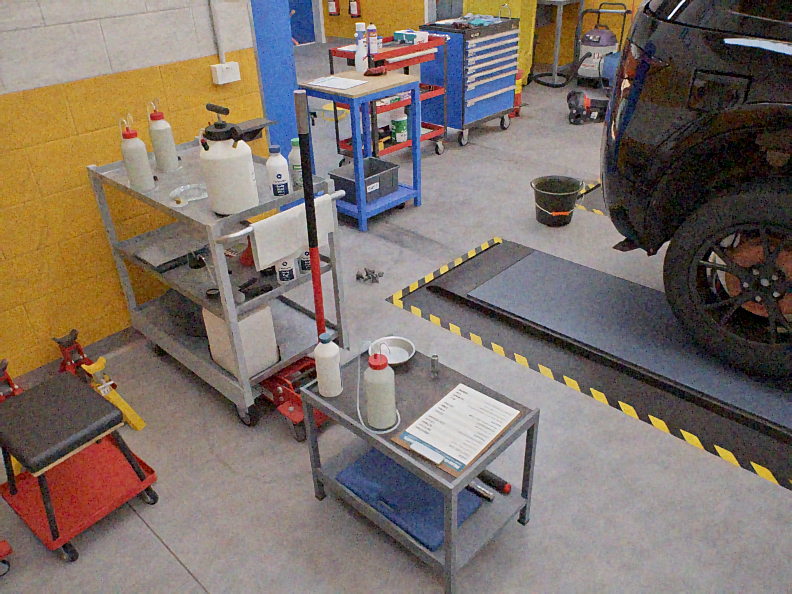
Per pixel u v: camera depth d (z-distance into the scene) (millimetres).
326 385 1911
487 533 1902
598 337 2865
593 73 6891
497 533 1921
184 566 1981
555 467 2276
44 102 2415
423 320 3127
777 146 2338
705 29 2288
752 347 2490
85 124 2548
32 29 2308
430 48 4691
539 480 2227
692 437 2378
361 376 2020
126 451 2066
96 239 2736
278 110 3562
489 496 1994
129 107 2652
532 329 2991
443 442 1750
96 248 2749
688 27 2294
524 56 6619
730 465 2254
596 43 6736
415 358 2091
